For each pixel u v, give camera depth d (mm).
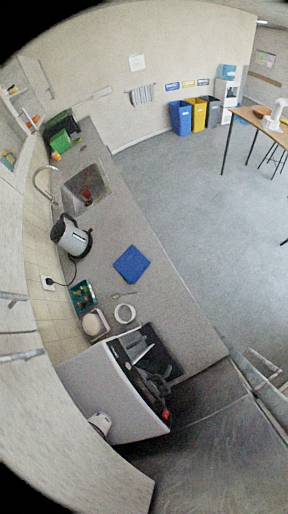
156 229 1831
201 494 70
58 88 665
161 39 638
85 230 818
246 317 1588
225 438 213
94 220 859
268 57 1385
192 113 1953
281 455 106
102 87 1047
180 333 710
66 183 977
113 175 950
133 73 1061
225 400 365
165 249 1769
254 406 278
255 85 2444
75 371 287
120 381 289
